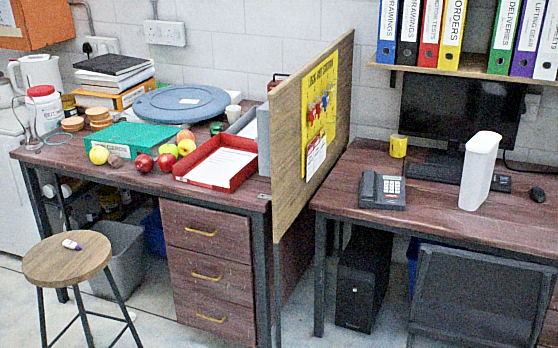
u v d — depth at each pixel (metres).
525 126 2.316
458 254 1.604
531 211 2.002
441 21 1.983
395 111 2.517
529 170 2.292
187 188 1.954
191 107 2.449
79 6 2.961
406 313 2.560
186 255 2.116
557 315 1.888
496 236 1.862
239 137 2.220
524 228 1.903
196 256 2.096
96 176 2.105
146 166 2.028
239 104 2.718
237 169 2.073
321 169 2.279
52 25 2.891
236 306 2.137
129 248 2.571
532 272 1.546
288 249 2.359
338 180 2.236
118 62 2.646
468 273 1.628
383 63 2.132
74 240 2.063
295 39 2.550
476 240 1.873
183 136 2.208
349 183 2.212
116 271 2.532
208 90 2.656
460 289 1.675
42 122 2.470
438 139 2.352
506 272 1.577
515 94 2.141
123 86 2.566
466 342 1.789
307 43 2.535
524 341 1.761
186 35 2.776
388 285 2.743
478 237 1.865
